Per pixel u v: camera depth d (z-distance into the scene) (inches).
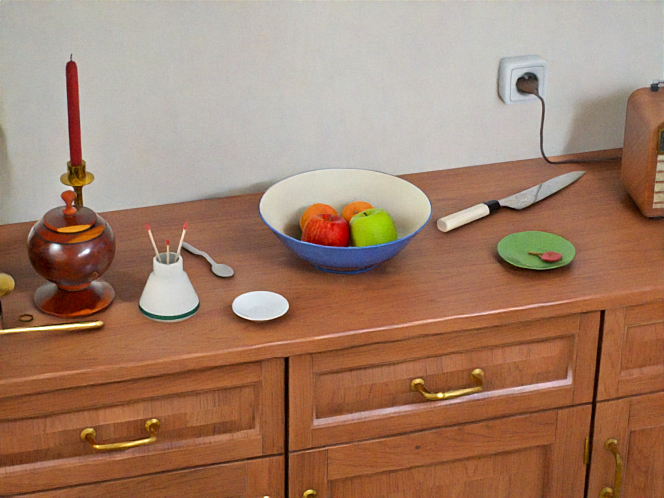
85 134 122.48
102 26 119.47
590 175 130.11
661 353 120.22
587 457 121.87
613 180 129.50
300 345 111.17
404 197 121.10
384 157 129.76
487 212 124.30
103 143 123.14
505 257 118.62
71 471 111.13
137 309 113.61
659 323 119.38
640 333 119.14
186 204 125.50
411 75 127.52
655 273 118.33
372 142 128.96
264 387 112.41
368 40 125.40
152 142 124.14
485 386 117.44
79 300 112.97
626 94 133.18
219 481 114.55
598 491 123.80
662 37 131.93
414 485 119.20
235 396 112.33
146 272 117.52
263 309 113.41
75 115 114.10
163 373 109.30
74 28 118.97
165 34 120.98
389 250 115.20
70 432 109.94
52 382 107.40
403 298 115.22
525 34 128.65
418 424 116.98
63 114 121.39
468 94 129.46
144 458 112.21
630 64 132.16
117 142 123.40
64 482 111.33
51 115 121.18
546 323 116.37
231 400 112.31
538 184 128.79
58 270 110.73
